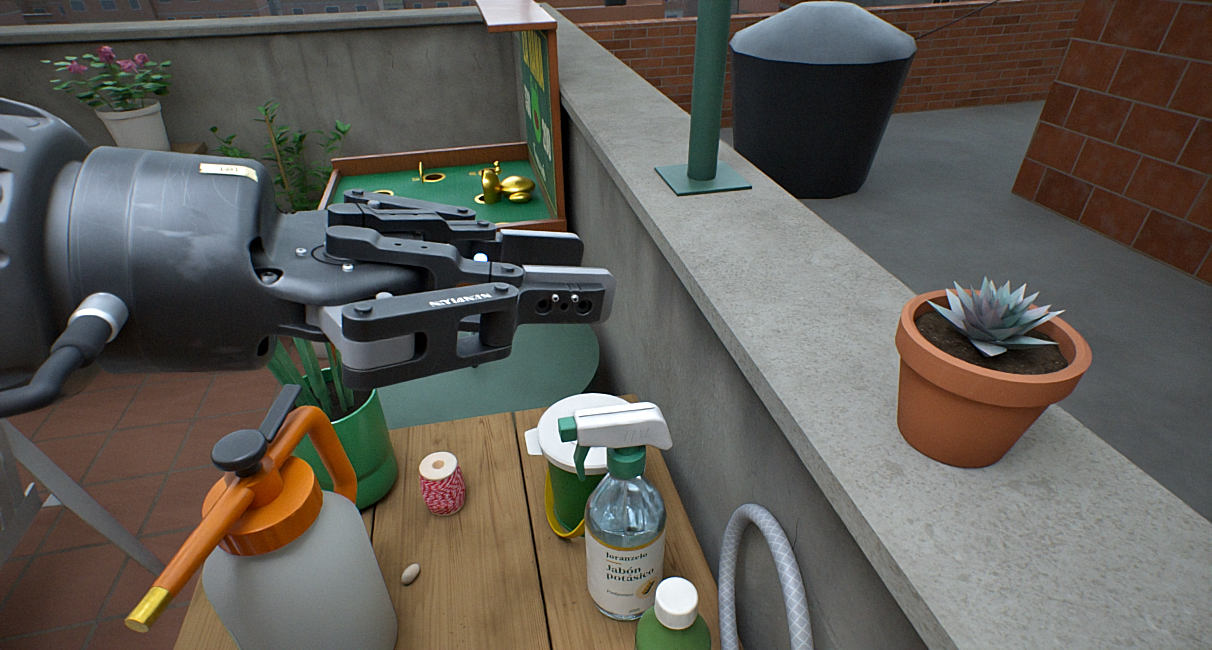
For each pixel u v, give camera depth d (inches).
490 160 73.86
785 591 19.48
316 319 7.96
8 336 6.68
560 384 42.46
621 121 42.01
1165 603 12.73
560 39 69.29
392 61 92.02
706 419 28.16
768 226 27.85
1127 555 13.65
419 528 29.34
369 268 8.37
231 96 90.06
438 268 8.67
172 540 71.25
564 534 27.71
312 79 91.08
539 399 41.20
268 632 19.50
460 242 10.93
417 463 32.81
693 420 30.15
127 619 15.14
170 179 7.47
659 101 46.15
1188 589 12.98
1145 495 14.99
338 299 7.80
